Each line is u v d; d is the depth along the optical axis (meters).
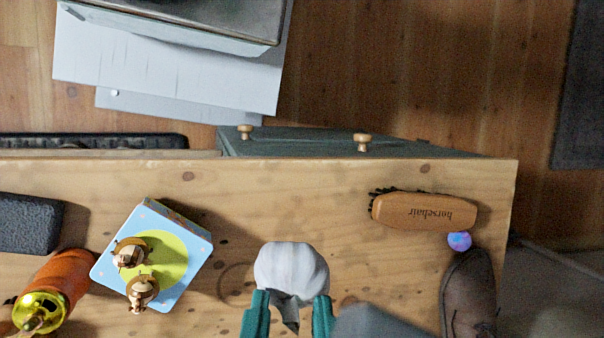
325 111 1.276
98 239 0.452
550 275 1.313
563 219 1.689
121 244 0.383
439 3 1.320
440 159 0.571
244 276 0.514
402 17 1.290
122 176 0.446
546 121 1.556
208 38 0.453
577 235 1.734
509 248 1.553
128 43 0.593
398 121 1.362
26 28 0.997
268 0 0.414
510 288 1.202
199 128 1.170
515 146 1.534
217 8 0.400
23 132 1.016
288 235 0.521
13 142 1.034
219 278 0.505
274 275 0.250
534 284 1.238
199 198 0.477
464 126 1.446
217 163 0.475
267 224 0.510
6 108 1.018
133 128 1.117
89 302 0.463
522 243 1.593
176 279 0.422
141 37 0.597
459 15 1.351
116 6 0.375
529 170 1.579
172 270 0.419
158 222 0.405
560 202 1.664
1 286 0.432
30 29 1.000
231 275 0.509
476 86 1.427
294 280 0.248
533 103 1.519
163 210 0.433
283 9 0.421
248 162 0.486
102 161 0.438
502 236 0.632
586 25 1.515
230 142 0.684
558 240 1.698
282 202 0.510
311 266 0.251
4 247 0.397
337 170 0.524
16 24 0.989
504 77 1.456
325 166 0.518
